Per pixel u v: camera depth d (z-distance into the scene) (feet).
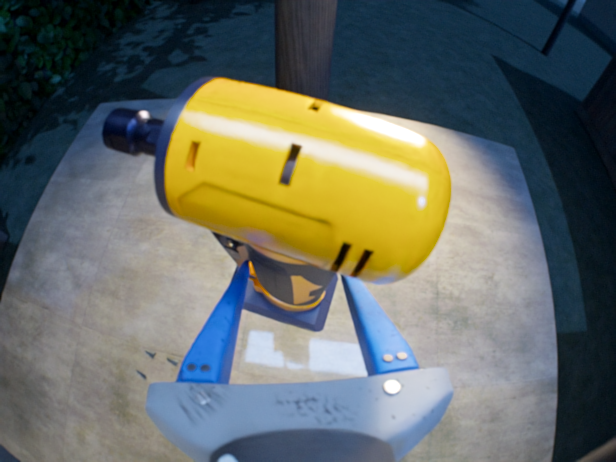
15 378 1.482
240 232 0.326
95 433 1.451
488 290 2.164
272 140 0.273
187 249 2.199
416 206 0.269
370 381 0.310
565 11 8.375
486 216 2.501
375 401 0.283
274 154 0.272
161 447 1.501
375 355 0.381
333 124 0.283
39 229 2.176
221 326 0.445
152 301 1.988
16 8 3.927
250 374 1.815
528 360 1.881
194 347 0.394
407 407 0.271
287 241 0.312
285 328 1.976
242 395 0.294
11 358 1.556
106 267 2.074
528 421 1.634
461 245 2.343
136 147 0.363
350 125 0.286
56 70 7.166
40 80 6.396
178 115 0.276
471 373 1.852
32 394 1.463
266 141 0.272
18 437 1.223
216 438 0.239
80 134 2.787
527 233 2.448
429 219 0.274
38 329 1.741
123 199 2.380
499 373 1.843
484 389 1.790
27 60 5.622
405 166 0.273
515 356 1.902
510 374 1.835
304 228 0.293
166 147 0.278
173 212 0.332
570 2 7.744
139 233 2.235
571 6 7.881
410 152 0.280
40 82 6.587
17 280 1.905
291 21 2.573
